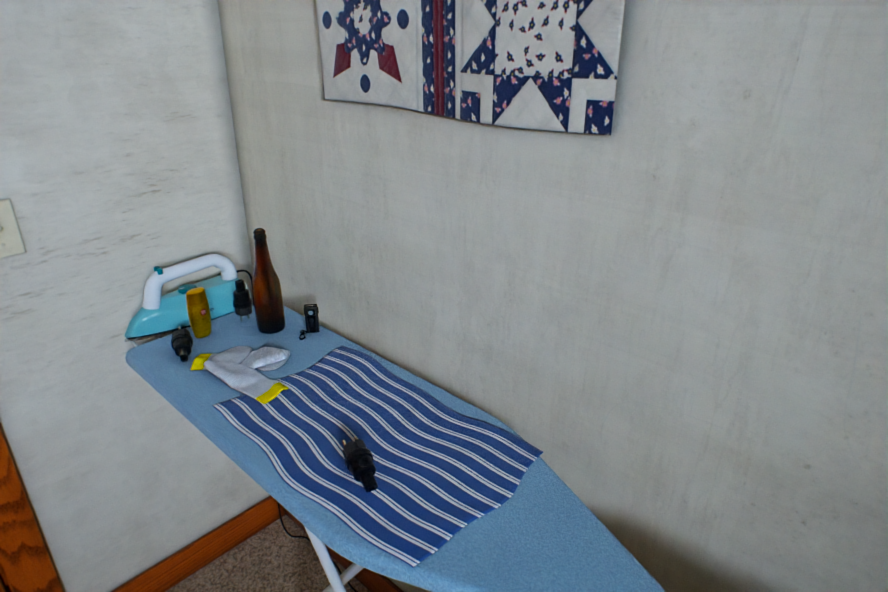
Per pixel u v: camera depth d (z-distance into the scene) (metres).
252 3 1.232
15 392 1.238
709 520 0.851
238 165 1.477
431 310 1.134
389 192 1.114
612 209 0.808
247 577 1.710
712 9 0.650
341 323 1.367
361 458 0.845
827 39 0.587
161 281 1.261
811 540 0.756
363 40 1.013
